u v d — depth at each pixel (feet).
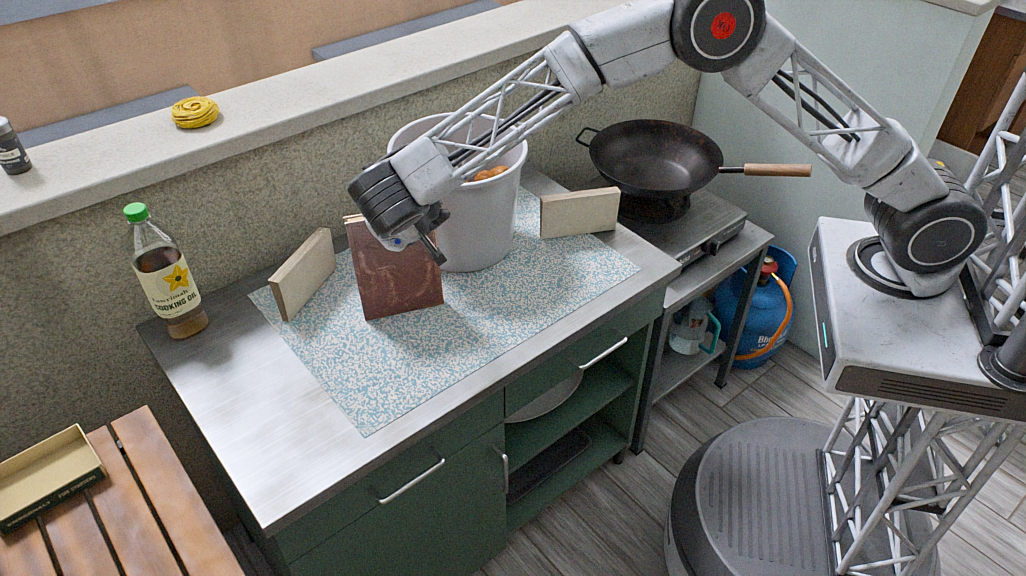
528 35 5.524
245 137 4.399
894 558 5.073
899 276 3.767
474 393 4.150
